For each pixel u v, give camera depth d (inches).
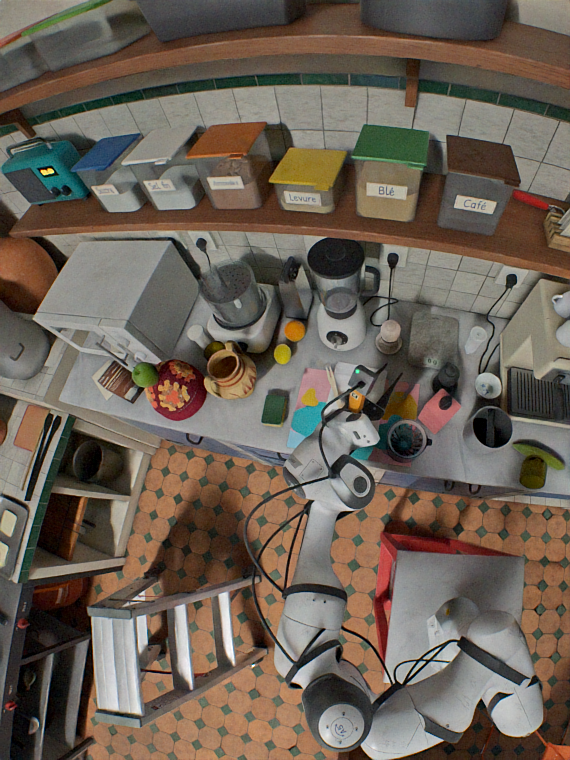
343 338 39.03
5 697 29.71
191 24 11.65
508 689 17.12
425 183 25.61
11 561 35.97
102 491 57.65
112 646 32.91
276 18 11.69
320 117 22.84
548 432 38.42
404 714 16.20
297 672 16.75
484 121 20.90
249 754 48.42
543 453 35.95
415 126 22.50
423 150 19.05
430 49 11.16
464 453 37.58
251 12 11.33
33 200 25.38
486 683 17.00
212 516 67.46
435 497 69.35
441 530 66.74
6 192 30.46
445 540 61.03
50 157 20.91
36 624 50.67
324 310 37.83
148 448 69.70
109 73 12.40
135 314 33.34
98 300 33.42
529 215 24.41
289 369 41.53
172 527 66.23
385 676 29.25
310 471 22.02
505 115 20.03
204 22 11.63
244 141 19.80
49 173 22.31
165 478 70.30
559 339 28.19
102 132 24.00
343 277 29.31
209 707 51.98
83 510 51.85
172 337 41.34
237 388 35.35
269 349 42.62
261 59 18.58
